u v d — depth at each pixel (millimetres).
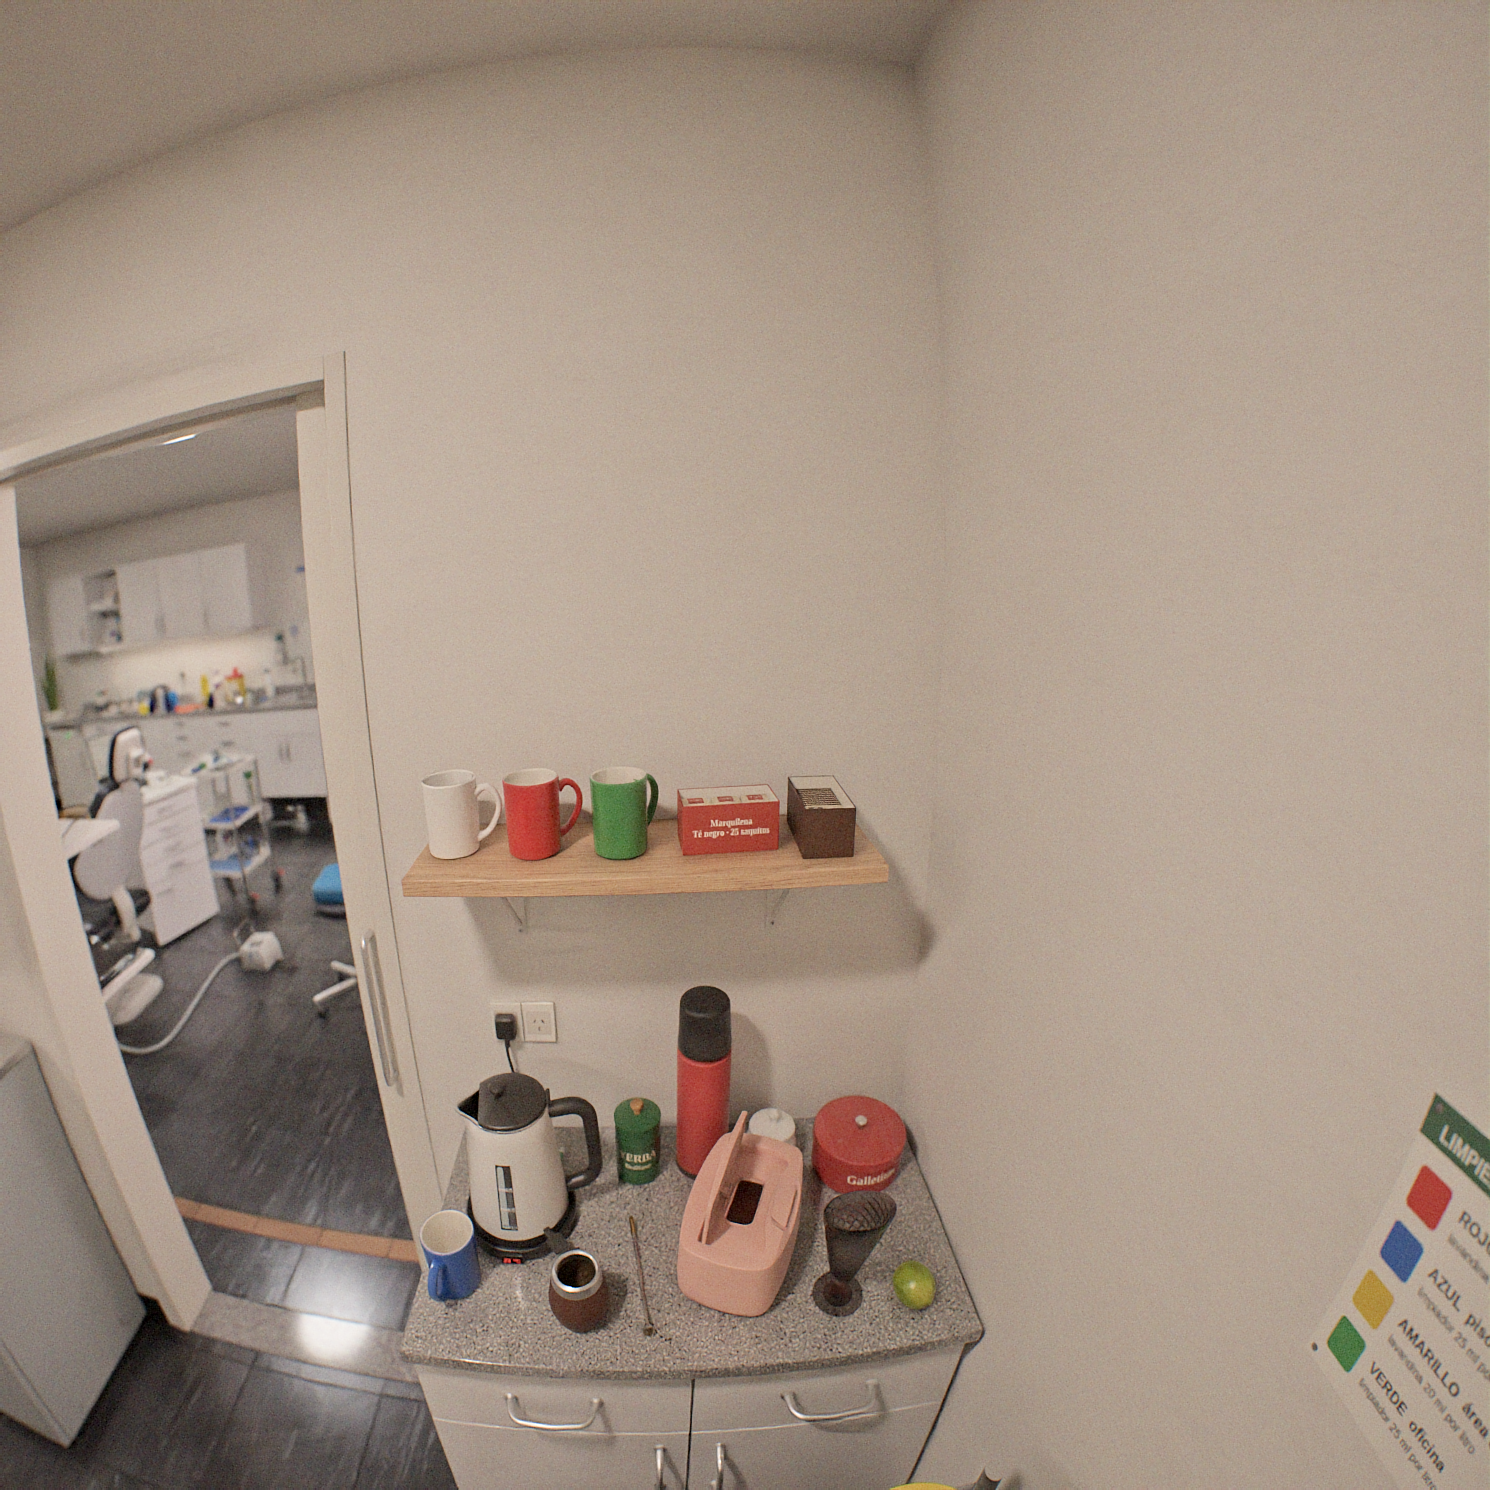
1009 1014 781
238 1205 1974
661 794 1068
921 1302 761
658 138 845
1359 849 286
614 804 915
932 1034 1033
